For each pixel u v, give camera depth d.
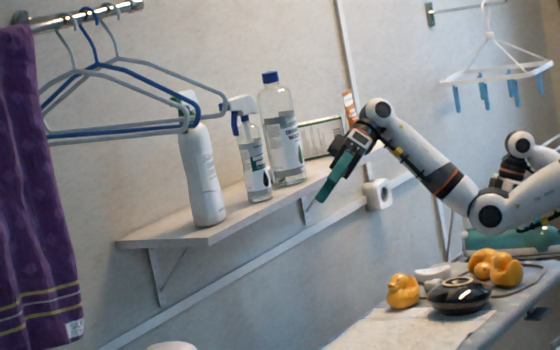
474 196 2.680
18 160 2.002
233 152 2.961
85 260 2.538
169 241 2.527
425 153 2.692
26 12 2.432
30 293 2.019
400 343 2.874
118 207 2.625
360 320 3.086
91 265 2.551
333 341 2.974
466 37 3.993
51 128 2.481
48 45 2.487
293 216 3.149
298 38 3.212
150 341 2.685
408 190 3.636
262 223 3.040
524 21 4.362
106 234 2.591
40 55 2.468
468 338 2.830
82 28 2.189
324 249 3.257
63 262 2.076
